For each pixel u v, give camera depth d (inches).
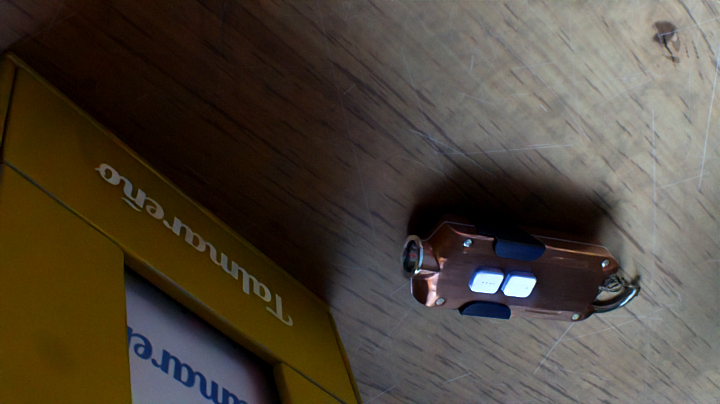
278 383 7.48
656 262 10.77
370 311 10.04
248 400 7.33
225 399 7.01
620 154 9.69
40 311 5.17
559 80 8.95
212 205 8.76
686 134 9.77
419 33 8.28
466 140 9.08
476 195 9.50
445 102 8.77
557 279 9.61
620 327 11.27
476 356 10.88
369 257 9.60
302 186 8.90
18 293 5.11
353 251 9.51
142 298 7.03
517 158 9.37
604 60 8.95
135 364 6.26
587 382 11.71
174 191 8.29
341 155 8.81
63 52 7.53
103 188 7.06
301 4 7.84
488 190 9.50
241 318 7.57
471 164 9.26
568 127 9.31
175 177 8.48
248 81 8.12
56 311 5.32
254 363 7.93
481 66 8.64
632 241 10.47
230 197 8.76
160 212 7.64
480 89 8.78
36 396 4.60
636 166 9.84
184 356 6.95
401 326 10.28
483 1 8.26
